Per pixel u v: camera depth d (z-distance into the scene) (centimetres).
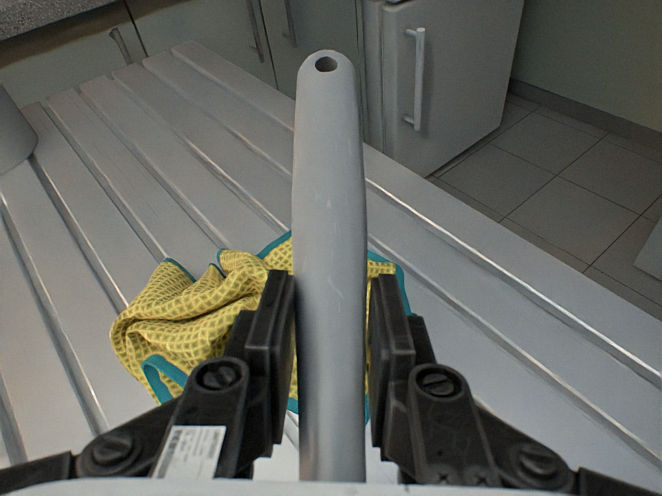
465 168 174.1
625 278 133.8
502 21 145.8
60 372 33.7
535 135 183.5
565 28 172.7
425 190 43.2
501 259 36.8
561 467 7.9
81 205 46.8
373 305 12.1
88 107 60.7
